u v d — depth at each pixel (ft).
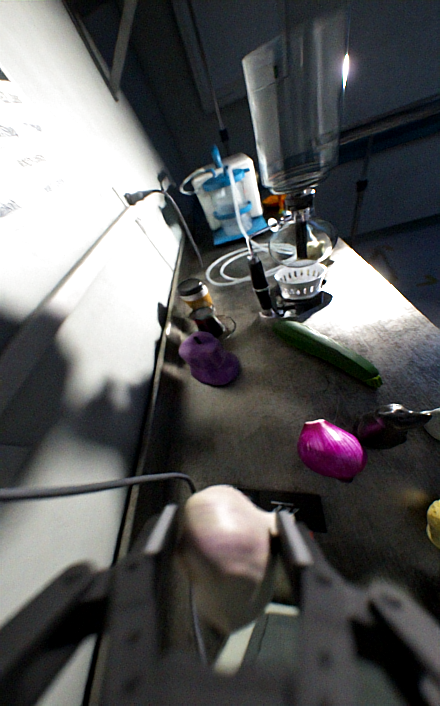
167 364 1.375
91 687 0.600
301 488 0.864
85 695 0.583
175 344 1.569
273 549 0.361
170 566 0.827
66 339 0.829
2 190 0.754
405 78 3.625
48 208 0.919
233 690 0.165
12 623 0.205
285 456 0.955
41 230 0.861
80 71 1.521
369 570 0.679
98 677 0.583
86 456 0.773
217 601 0.320
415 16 3.128
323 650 0.178
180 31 3.101
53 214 0.935
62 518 0.649
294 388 1.151
